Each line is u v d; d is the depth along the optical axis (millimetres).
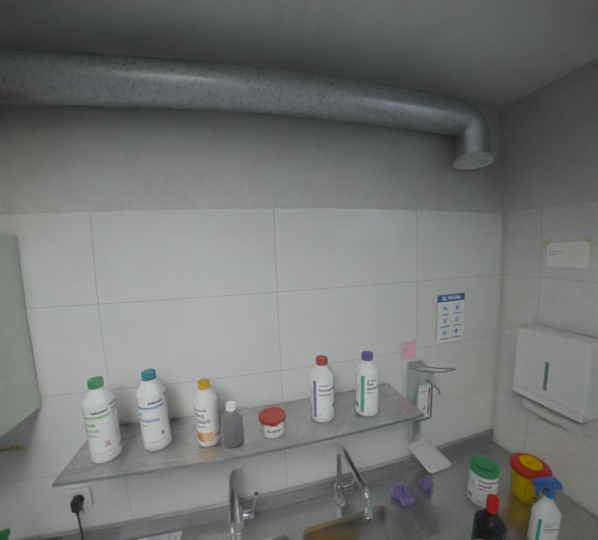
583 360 814
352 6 638
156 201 833
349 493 1009
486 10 639
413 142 1046
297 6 635
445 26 698
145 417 713
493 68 872
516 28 692
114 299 823
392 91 824
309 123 936
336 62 858
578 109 862
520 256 1126
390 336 1085
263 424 785
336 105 799
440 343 1156
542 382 947
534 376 978
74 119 753
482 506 935
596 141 822
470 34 723
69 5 580
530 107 1024
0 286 670
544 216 1014
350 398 994
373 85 810
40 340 775
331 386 853
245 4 623
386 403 945
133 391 856
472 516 907
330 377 850
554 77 904
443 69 888
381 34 733
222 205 885
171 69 659
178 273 867
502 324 1228
